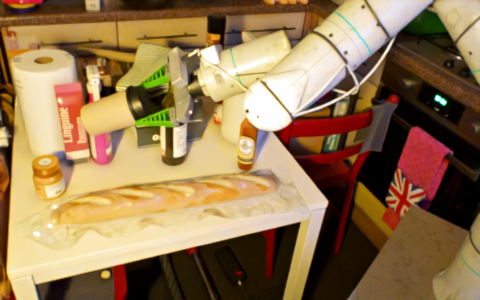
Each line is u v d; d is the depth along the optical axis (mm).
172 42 1861
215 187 1037
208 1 1875
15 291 878
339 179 1735
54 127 1085
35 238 920
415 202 1552
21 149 1171
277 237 1999
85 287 1162
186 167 1172
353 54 741
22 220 958
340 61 742
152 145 1234
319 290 1774
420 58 1548
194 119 1238
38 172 973
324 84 759
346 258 1932
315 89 758
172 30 1831
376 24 725
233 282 1736
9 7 1597
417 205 1545
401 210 1620
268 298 1719
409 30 1753
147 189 1003
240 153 1153
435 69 1474
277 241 1978
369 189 1894
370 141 1541
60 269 901
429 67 1484
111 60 1366
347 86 1923
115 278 1198
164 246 982
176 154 1146
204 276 1720
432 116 1514
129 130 1296
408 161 1562
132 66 1284
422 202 1524
